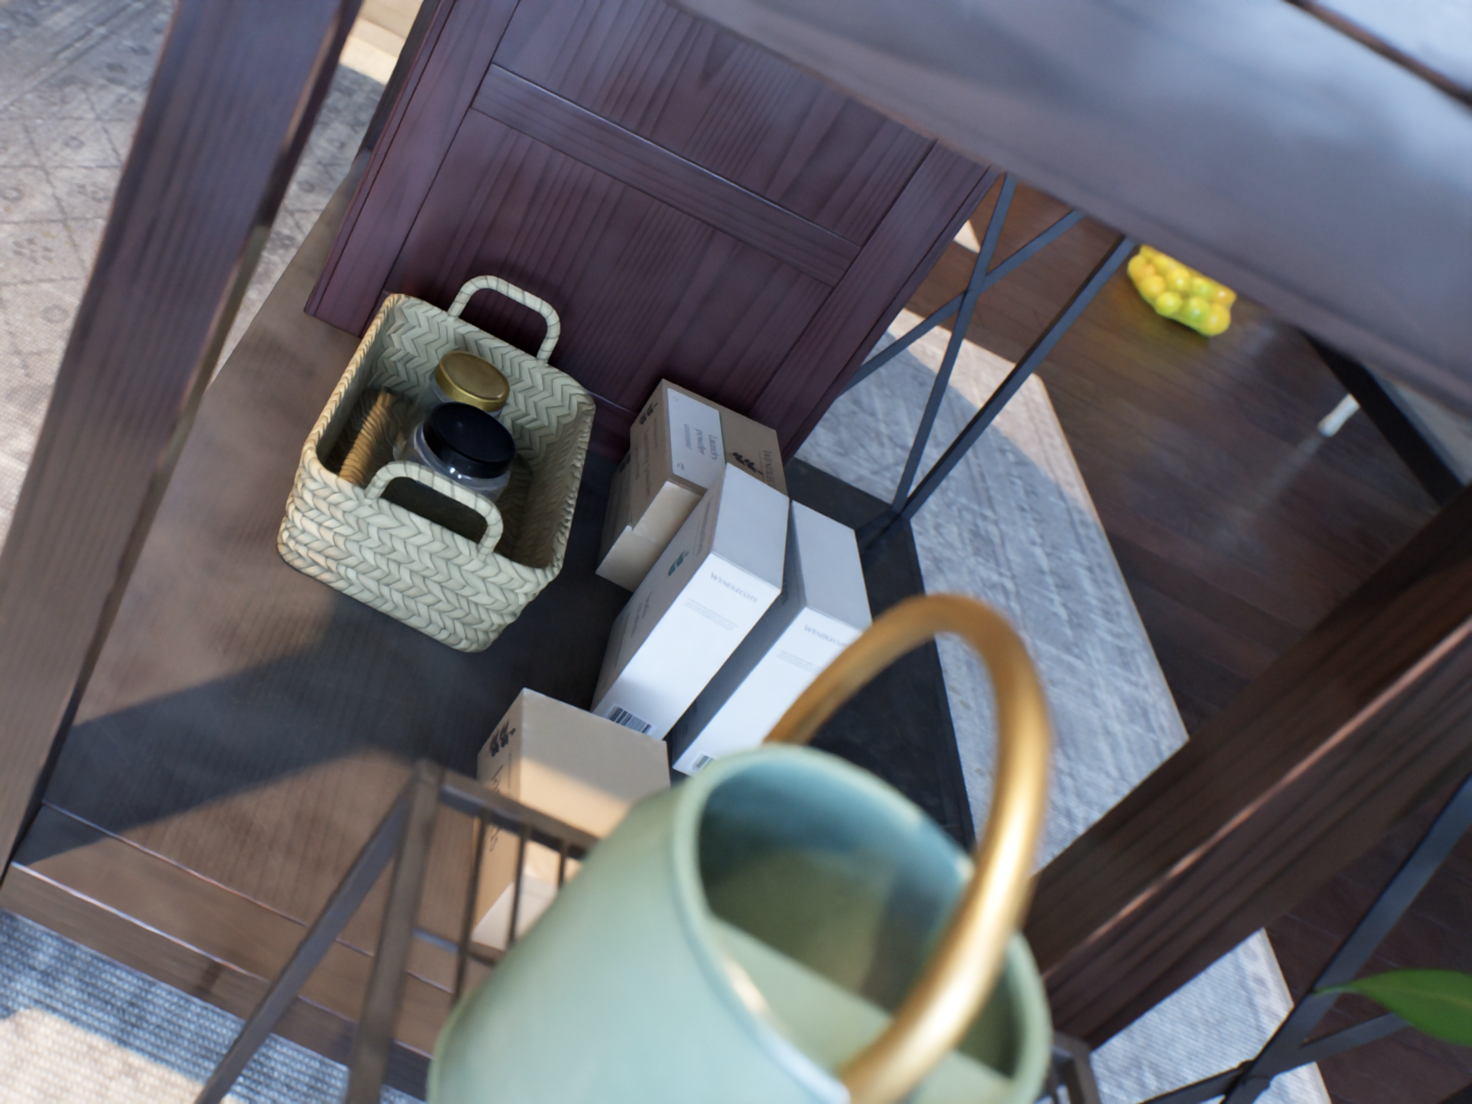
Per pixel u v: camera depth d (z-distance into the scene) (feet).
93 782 2.606
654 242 3.896
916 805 4.101
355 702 3.045
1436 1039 4.769
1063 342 9.273
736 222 3.796
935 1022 0.891
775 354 3.990
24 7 6.808
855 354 3.917
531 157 3.848
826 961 1.334
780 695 3.102
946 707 4.578
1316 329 1.406
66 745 2.648
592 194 3.864
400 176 3.953
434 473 2.978
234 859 2.596
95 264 1.678
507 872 2.591
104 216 5.545
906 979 1.259
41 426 1.831
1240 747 1.777
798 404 4.042
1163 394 9.291
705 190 3.769
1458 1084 4.612
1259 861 1.751
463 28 3.688
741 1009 0.968
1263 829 1.723
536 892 2.556
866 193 3.683
